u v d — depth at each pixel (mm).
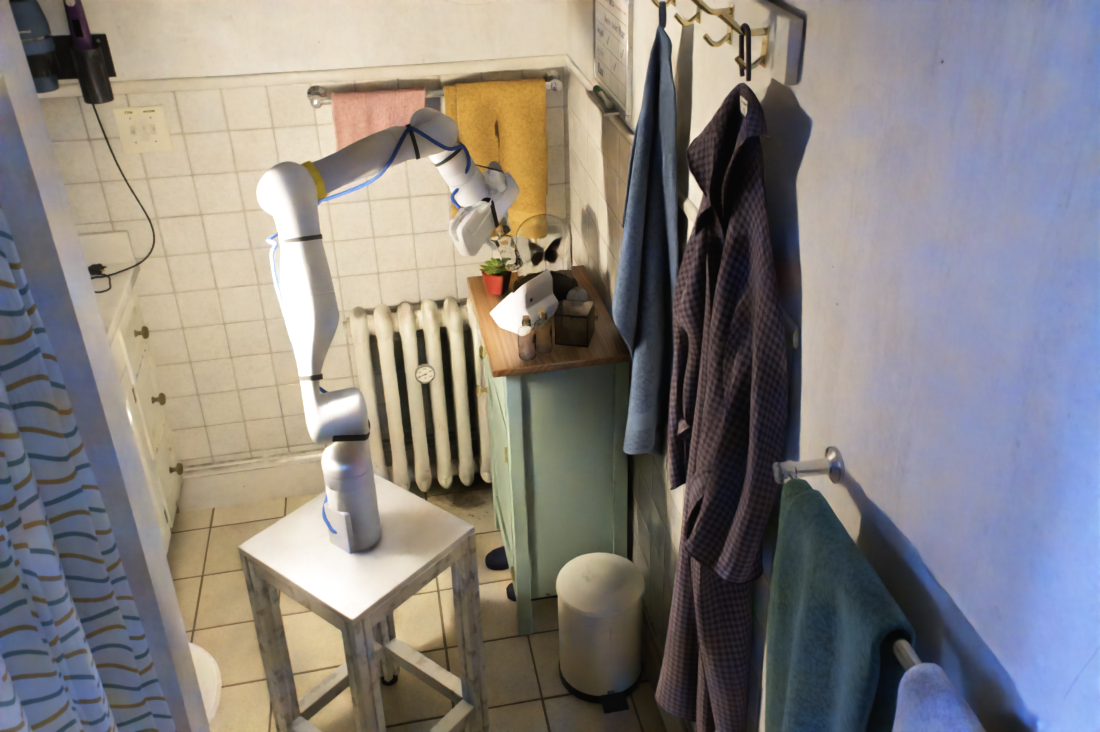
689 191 1763
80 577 1095
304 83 2579
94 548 1077
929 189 1002
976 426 969
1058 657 892
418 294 2918
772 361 1381
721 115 1380
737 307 1424
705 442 1535
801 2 1241
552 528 2482
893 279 1092
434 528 2044
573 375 2284
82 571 1091
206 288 2786
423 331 2977
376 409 2835
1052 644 898
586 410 2336
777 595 1276
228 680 2521
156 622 1277
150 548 1256
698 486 1553
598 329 2364
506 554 2715
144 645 1213
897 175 1060
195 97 2546
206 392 2935
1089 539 832
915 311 1054
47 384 983
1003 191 887
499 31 2611
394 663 2468
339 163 1911
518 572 2516
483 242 2129
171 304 2789
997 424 935
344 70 2577
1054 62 808
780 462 1272
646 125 1749
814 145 1247
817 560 1141
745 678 1699
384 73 2598
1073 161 798
